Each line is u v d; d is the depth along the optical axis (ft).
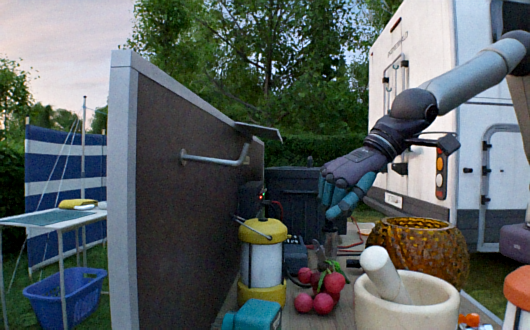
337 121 27.897
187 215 1.106
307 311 1.621
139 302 0.738
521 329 0.814
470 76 1.687
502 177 6.420
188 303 1.118
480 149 6.468
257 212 2.249
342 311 1.660
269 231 1.587
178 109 0.999
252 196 2.172
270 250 1.597
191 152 1.139
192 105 1.140
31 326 4.995
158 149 0.853
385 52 11.541
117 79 0.679
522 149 6.390
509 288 0.872
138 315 0.729
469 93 1.694
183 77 21.430
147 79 0.773
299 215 3.034
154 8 19.040
